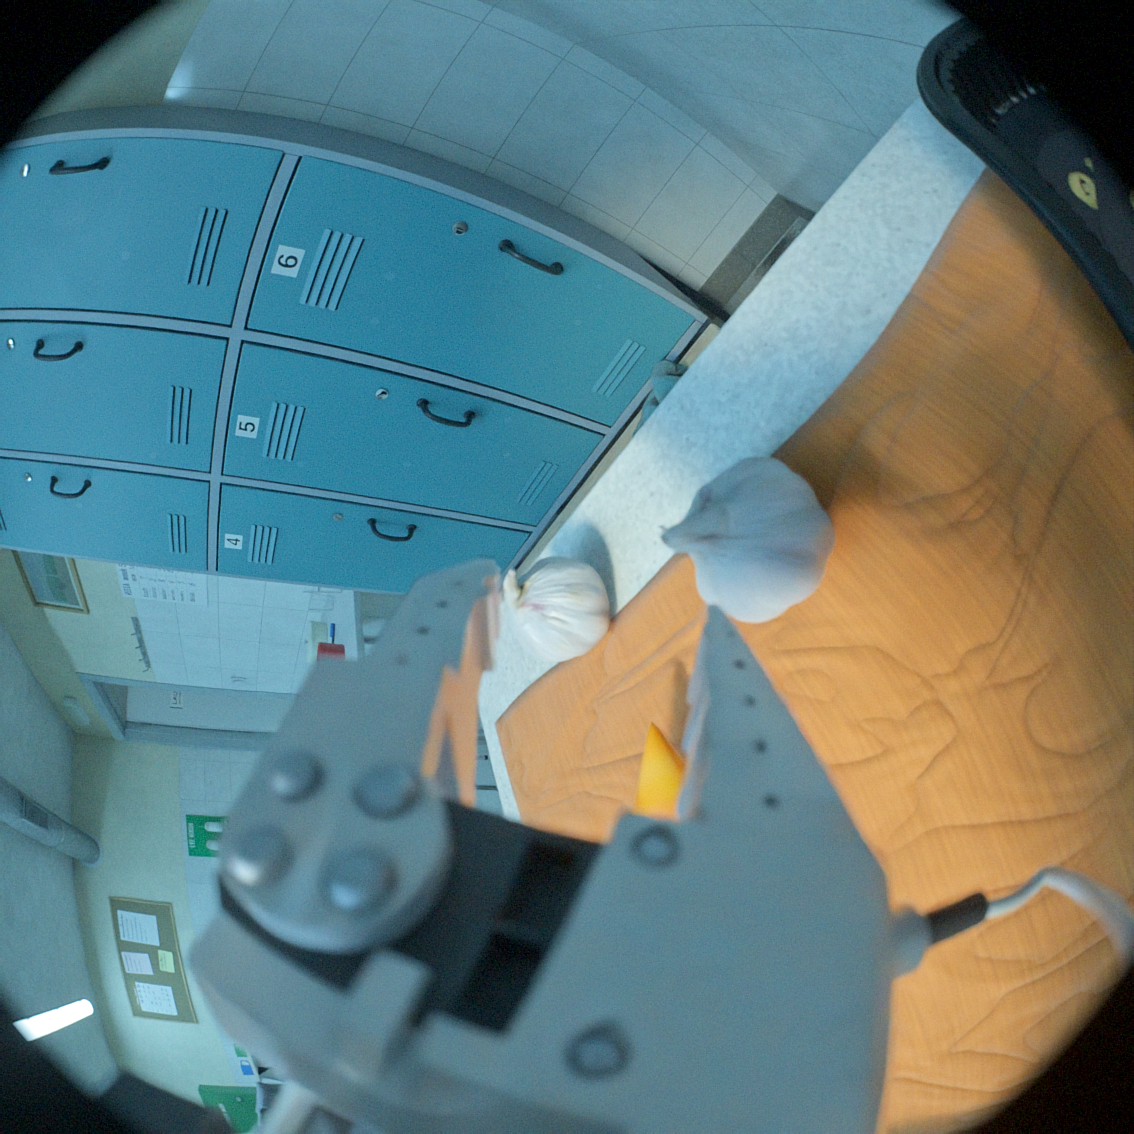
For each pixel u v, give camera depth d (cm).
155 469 71.7
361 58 53.0
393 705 5.2
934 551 11.6
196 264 47.5
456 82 64.2
